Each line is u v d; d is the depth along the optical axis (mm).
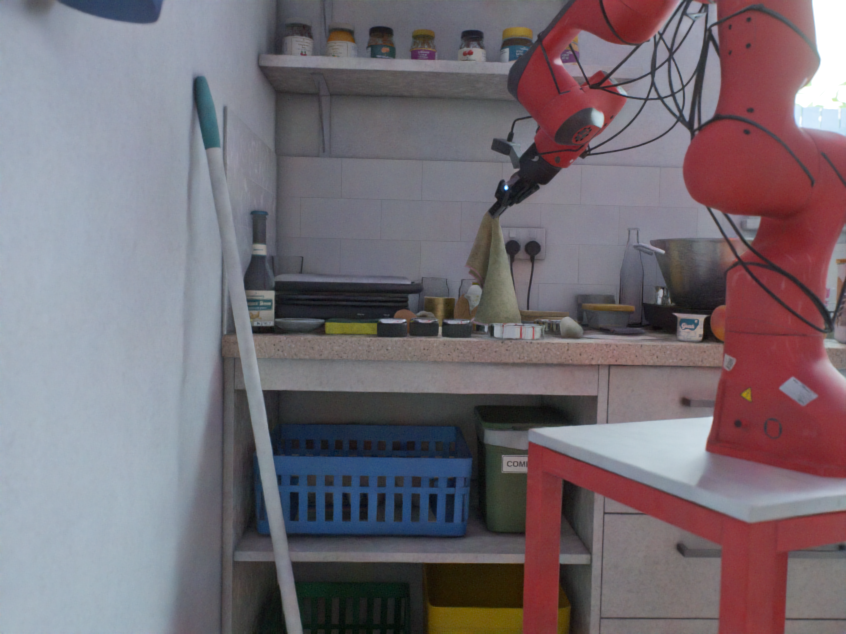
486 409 1771
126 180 926
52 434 740
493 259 1633
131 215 946
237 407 1503
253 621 1729
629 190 2052
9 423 657
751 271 948
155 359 1052
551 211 2047
